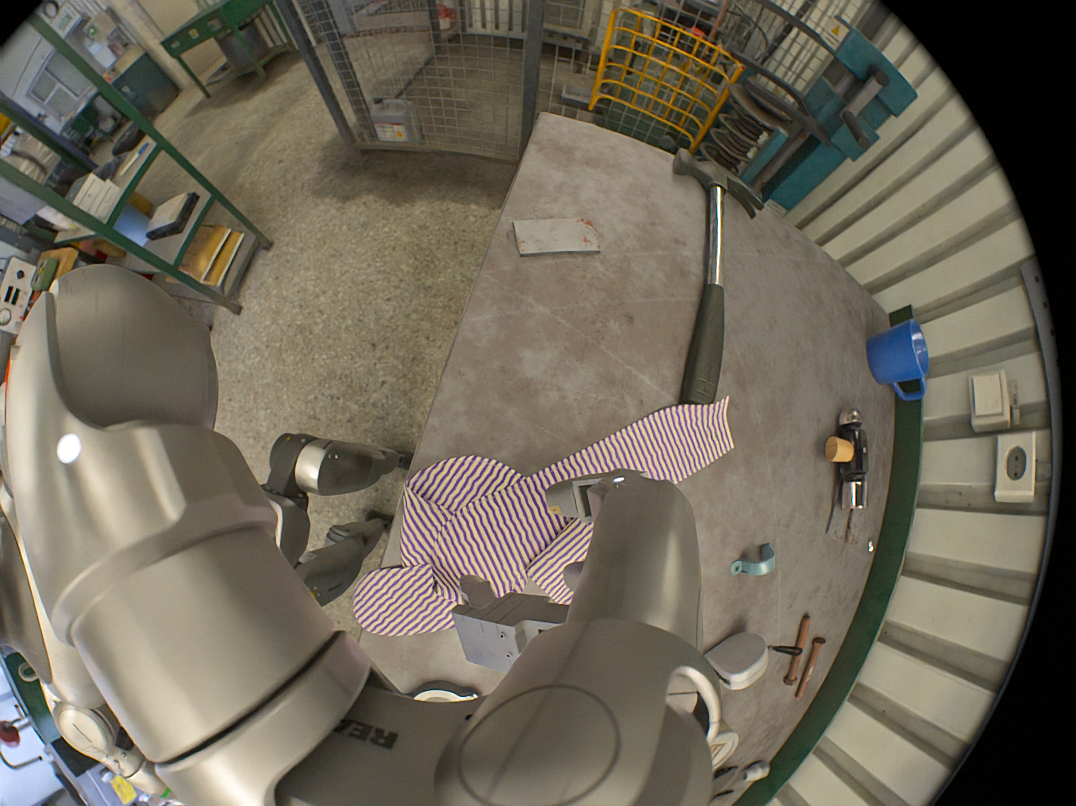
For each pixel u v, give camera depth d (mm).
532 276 295
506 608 120
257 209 1355
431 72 1363
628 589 79
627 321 285
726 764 229
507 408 288
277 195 1351
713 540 264
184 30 693
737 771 223
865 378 252
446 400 292
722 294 256
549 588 264
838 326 261
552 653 62
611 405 281
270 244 1311
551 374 287
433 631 278
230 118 1496
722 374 274
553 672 55
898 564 176
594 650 57
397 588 282
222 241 1082
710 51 482
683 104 626
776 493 260
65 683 86
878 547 226
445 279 1239
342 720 52
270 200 1352
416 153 1303
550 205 299
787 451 262
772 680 238
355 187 1311
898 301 226
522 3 1035
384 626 280
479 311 296
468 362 293
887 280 251
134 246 661
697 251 284
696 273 282
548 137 306
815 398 261
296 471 496
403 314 1241
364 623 282
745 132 344
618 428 280
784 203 434
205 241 1045
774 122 268
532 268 295
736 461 267
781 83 212
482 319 295
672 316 282
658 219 289
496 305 295
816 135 209
